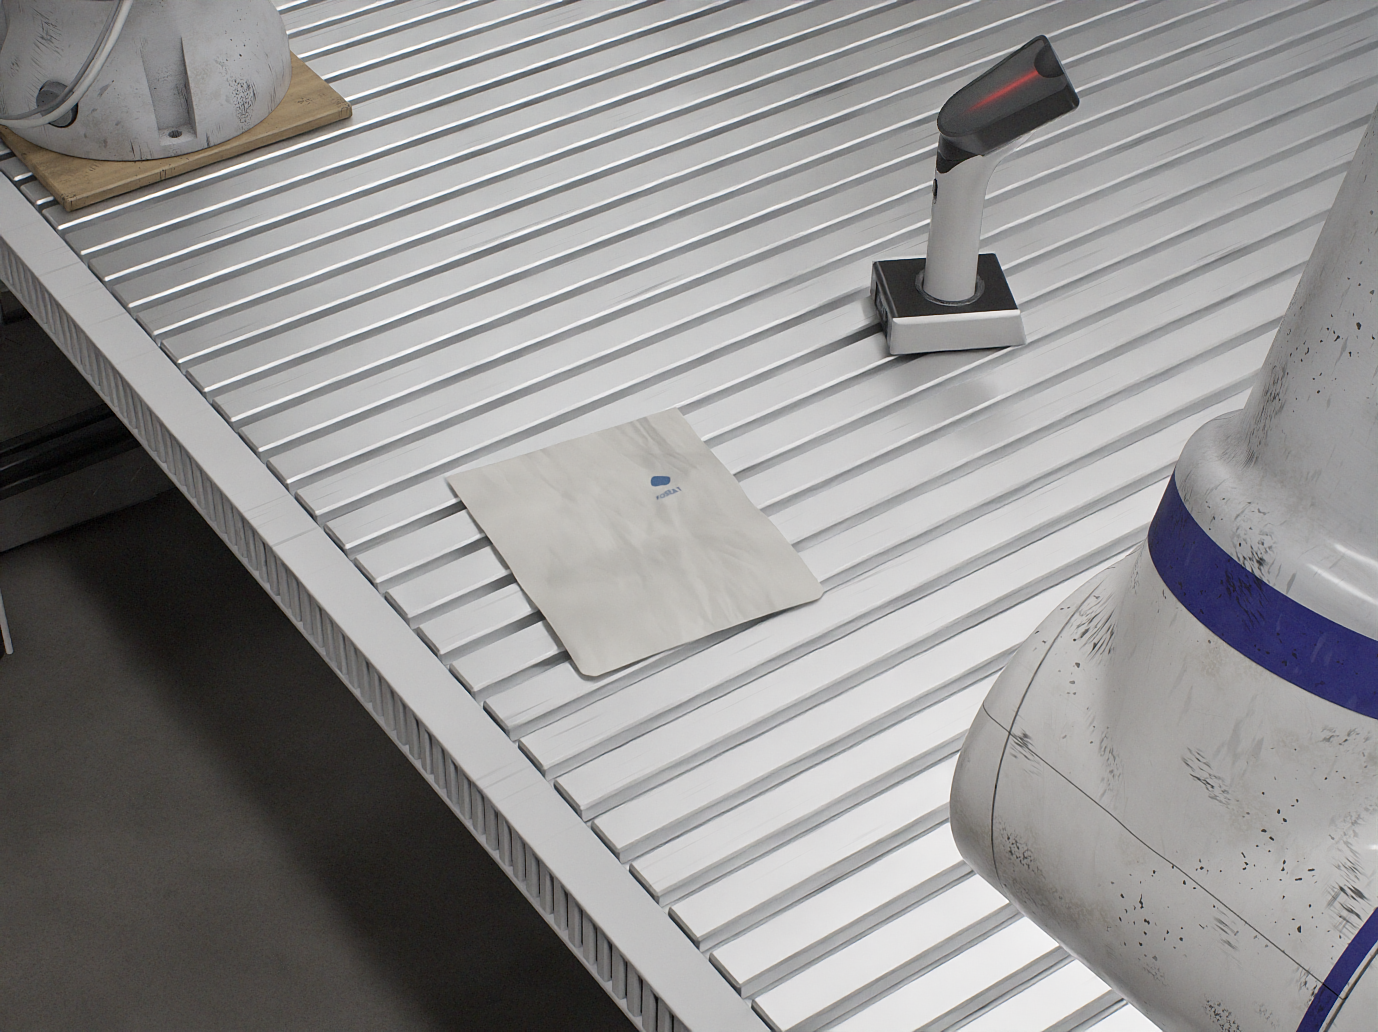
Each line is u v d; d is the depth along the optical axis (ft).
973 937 3.928
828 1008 3.782
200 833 7.289
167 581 8.079
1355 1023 2.791
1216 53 5.871
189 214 5.278
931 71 5.779
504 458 4.713
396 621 4.392
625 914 3.916
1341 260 2.756
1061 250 5.297
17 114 5.251
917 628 4.399
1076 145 5.563
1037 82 4.690
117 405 5.016
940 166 4.811
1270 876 2.868
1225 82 5.777
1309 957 2.827
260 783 7.440
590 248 5.248
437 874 7.197
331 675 7.782
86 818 7.321
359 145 5.489
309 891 7.138
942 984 3.818
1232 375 4.960
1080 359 4.986
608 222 5.295
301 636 7.907
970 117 4.732
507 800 4.087
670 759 4.151
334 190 5.357
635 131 5.598
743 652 4.343
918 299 4.977
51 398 7.848
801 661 4.330
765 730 4.260
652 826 4.040
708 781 4.116
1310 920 2.832
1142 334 5.059
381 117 5.578
